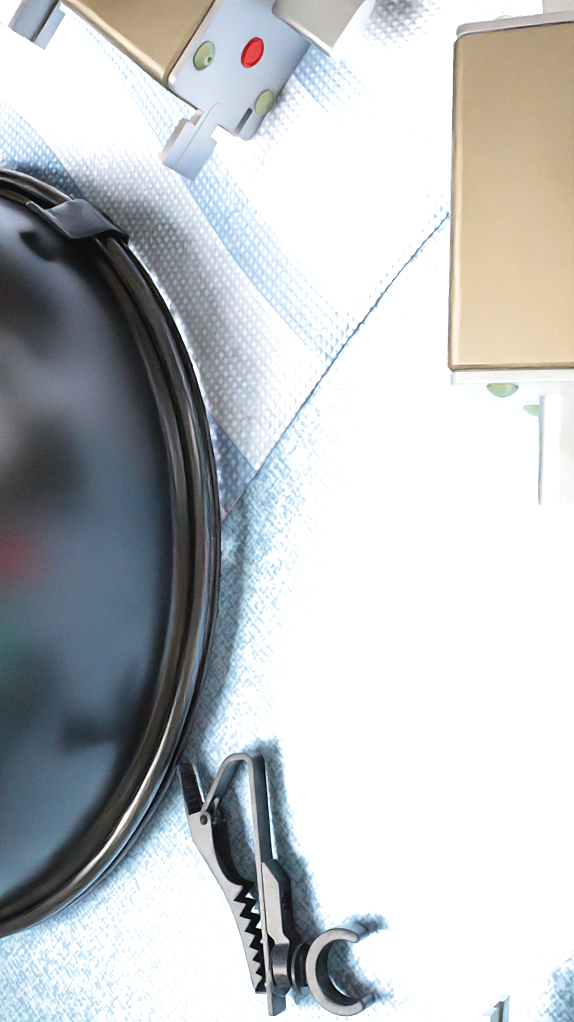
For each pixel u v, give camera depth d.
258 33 0.206
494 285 0.172
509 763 0.201
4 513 0.185
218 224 0.226
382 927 0.209
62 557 0.193
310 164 0.218
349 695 0.213
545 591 0.199
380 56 0.213
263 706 0.220
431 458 0.208
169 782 0.223
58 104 0.244
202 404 0.221
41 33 0.231
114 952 0.233
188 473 0.216
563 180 0.169
